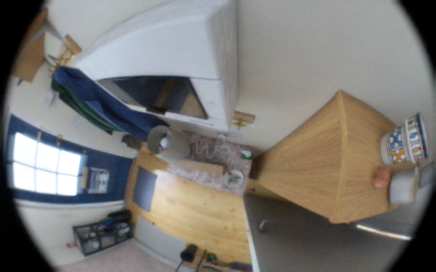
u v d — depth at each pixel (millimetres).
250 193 1434
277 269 176
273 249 292
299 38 118
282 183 368
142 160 1727
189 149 790
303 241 328
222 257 1137
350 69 112
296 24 101
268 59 176
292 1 73
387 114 115
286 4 81
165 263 1009
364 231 213
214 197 1464
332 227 417
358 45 71
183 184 1556
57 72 124
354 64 100
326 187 153
